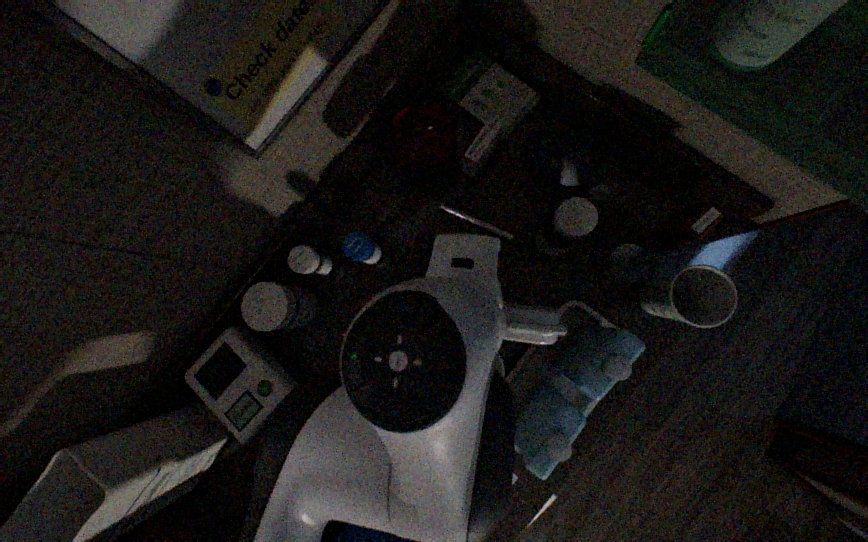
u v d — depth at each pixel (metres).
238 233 0.476
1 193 0.249
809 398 1.290
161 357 0.518
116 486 0.380
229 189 0.414
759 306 1.341
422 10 0.481
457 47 0.581
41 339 0.346
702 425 1.318
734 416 1.309
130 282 0.387
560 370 0.470
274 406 0.499
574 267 0.547
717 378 1.330
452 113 0.596
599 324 0.520
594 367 0.389
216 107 0.322
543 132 0.560
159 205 0.354
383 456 0.206
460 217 0.562
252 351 0.515
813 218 1.355
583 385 0.387
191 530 0.540
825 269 1.331
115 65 0.253
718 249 0.527
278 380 0.505
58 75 0.233
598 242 0.547
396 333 0.172
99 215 0.313
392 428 0.166
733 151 0.452
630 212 0.547
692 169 0.498
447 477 0.185
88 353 0.404
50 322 0.342
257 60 0.324
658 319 0.525
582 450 0.517
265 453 0.222
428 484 0.186
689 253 0.531
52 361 0.373
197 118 0.312
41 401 0.395
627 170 0.554
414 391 0.164
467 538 0.194
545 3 0.459
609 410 0.519
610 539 1.309
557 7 0.452
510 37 0.538
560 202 0.560
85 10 0.215
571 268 0.547
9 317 0.308
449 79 0.596
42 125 0.243
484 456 0.196
